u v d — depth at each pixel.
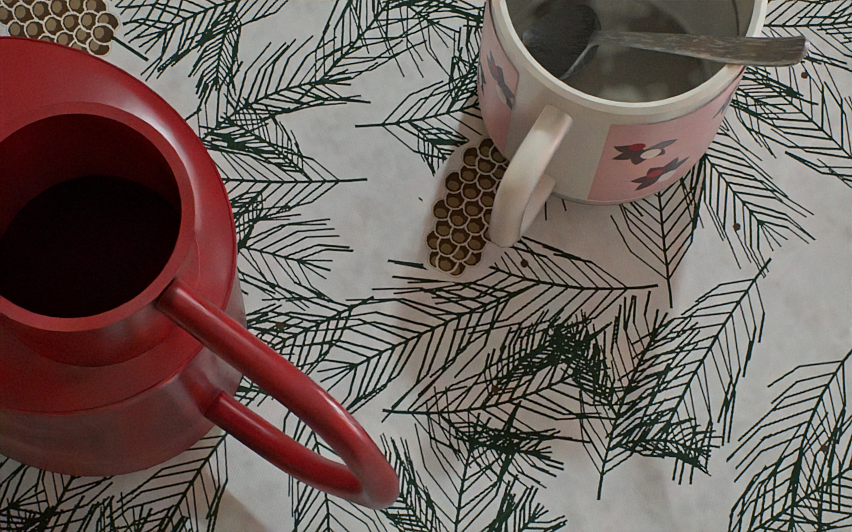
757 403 0.621
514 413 0.617
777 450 0.617
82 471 0.598
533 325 0.626
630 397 0.620
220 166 0.639
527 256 0.632
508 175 0.565
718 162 0.644
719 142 0.646
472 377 0.620
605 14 0.652
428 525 0.607
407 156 0.641
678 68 0.647
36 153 0.516
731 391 0.622
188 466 0.609
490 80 0.601
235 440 0.612
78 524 0.603
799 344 0.627
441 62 0.652
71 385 0.522
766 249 0.636
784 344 0.627
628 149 0.583
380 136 0.643
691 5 0.634
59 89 0.546
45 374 0.522
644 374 0.622
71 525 0.603
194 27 0.652
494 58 0.584
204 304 0.496
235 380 0.605
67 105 0.500
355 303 0.626
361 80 0.649
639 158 0.591
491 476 0.612
